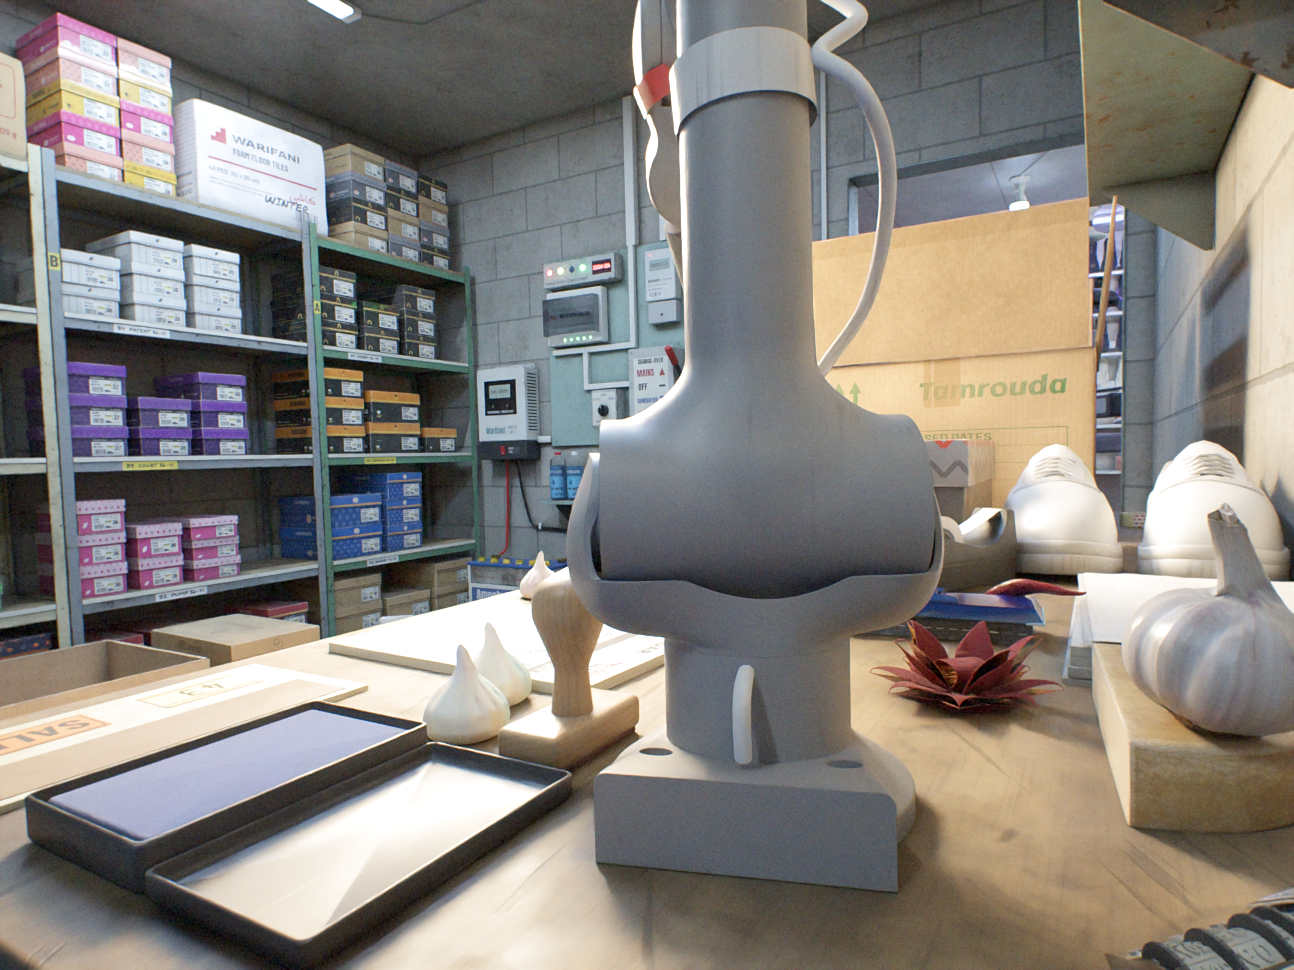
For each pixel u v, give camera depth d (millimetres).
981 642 393
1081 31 765
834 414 249
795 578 247
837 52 2955
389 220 3476
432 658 451
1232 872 220
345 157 3299
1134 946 188
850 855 215
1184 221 1185
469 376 3856
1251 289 885
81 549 2411
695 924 201
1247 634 233
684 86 258
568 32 2893
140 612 2912
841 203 2982
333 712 339
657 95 469
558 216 3640
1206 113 962
